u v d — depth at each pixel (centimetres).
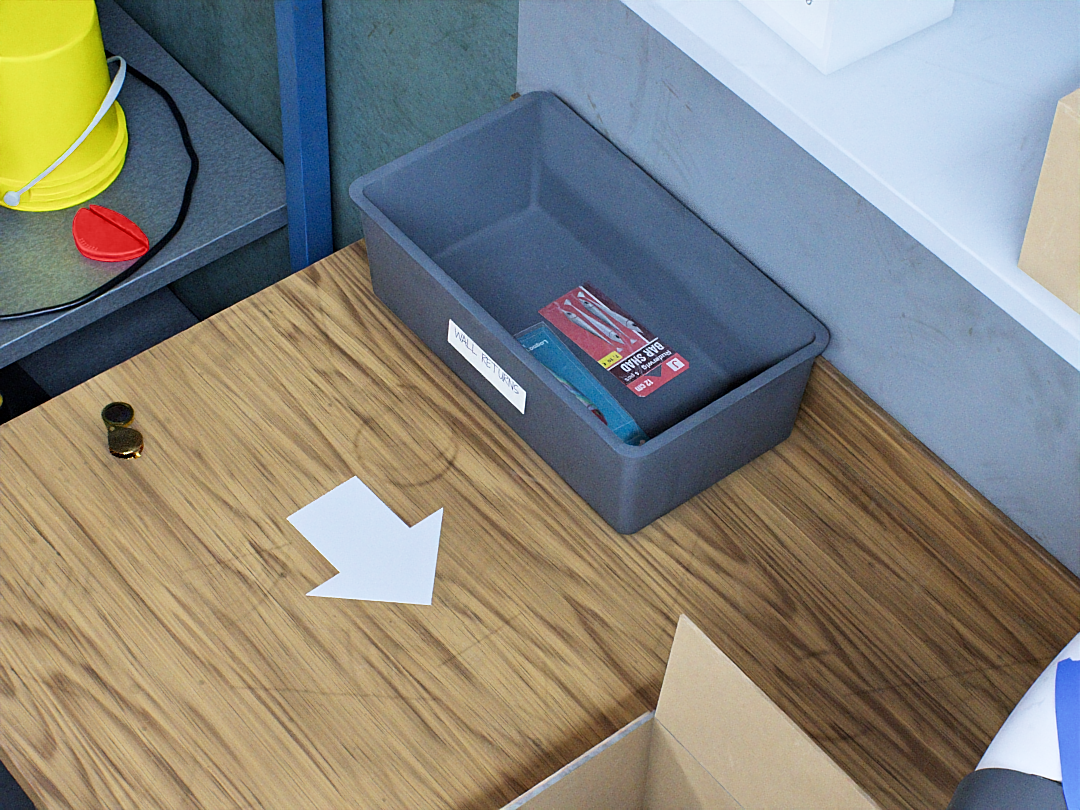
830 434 198.6
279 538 191.4
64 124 250.8
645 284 208.3
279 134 263.8
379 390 202.2
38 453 196.2
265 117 264.8
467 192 210.1
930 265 178.4
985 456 183.8
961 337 179.4
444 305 197.4
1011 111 142.1
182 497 193.8
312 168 253.1
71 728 178.9
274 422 199.4
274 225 260.5
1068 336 130.7
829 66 143.2
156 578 188.3
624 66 199.3
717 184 196.3
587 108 207.1
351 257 212.4
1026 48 145.9
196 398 200.8
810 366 193.1
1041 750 101.2
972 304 176.5
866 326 188.6
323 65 244.4
